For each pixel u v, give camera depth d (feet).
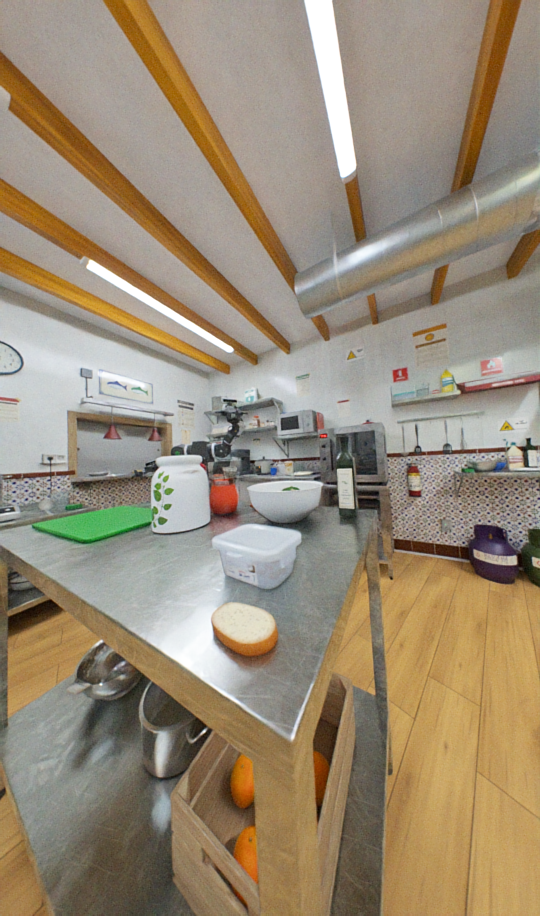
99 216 4.424
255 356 10.471
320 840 1.254
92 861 1.516
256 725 0.550
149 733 1.937
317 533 1.840
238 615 0.862
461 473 5.911
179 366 10.614
